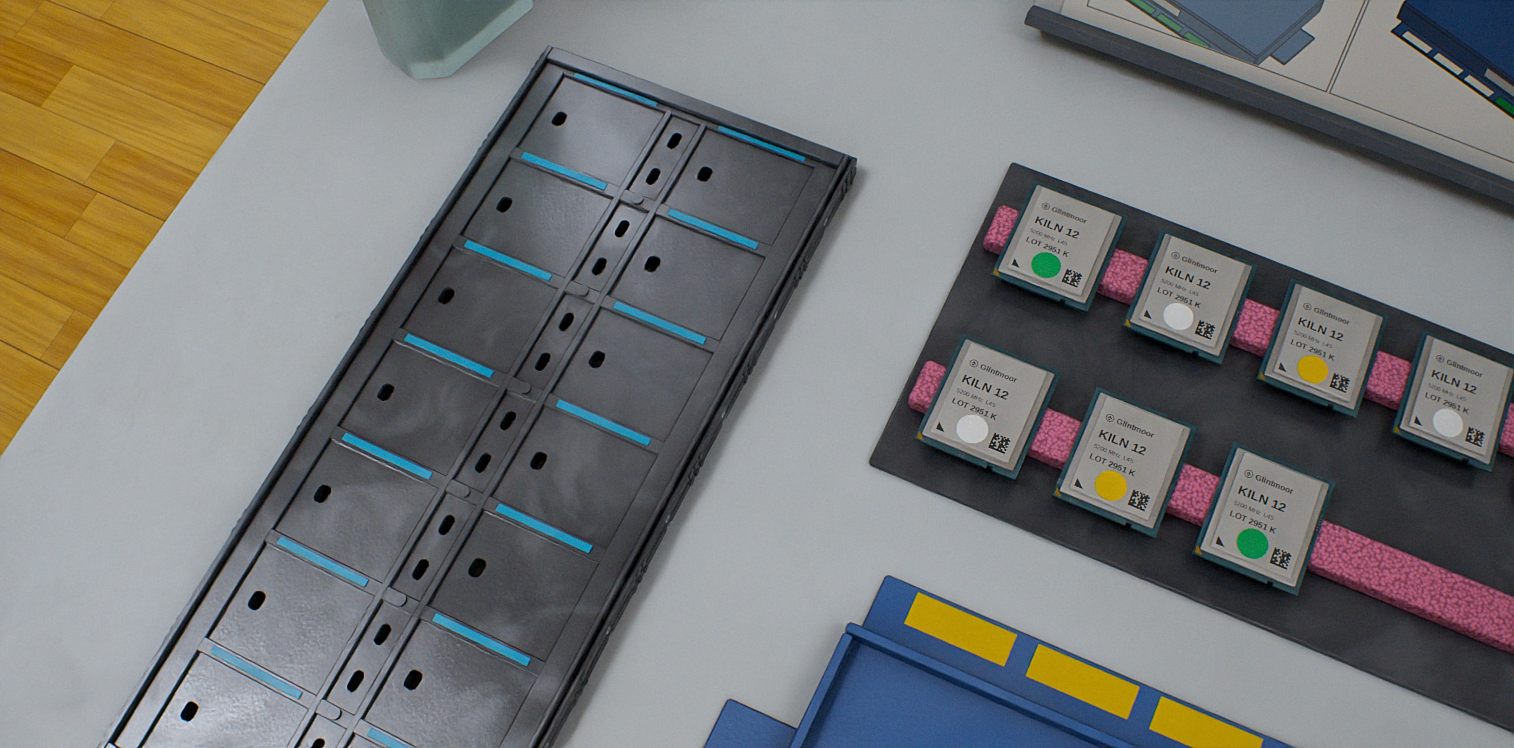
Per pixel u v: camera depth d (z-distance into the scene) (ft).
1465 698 1.599
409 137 1.987
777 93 1.995
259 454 1.793
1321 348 1.747
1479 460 1.686
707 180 1.939
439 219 1.877
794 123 1.973
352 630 1.663
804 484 1.752
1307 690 1.622
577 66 1.970
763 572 1.707
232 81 5.533
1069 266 1.807
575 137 1.940
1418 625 1.638
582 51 2.038
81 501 1.774
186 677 1.644
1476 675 1.609
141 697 1.630
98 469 1.792
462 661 1.643
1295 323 1.763
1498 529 1.682
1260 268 1.843
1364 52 1.843
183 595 1.718
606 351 1.803
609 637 1.672
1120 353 1.799
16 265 5.218
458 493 1.720
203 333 1.869
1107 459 1.697
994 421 1.723
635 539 1.692
